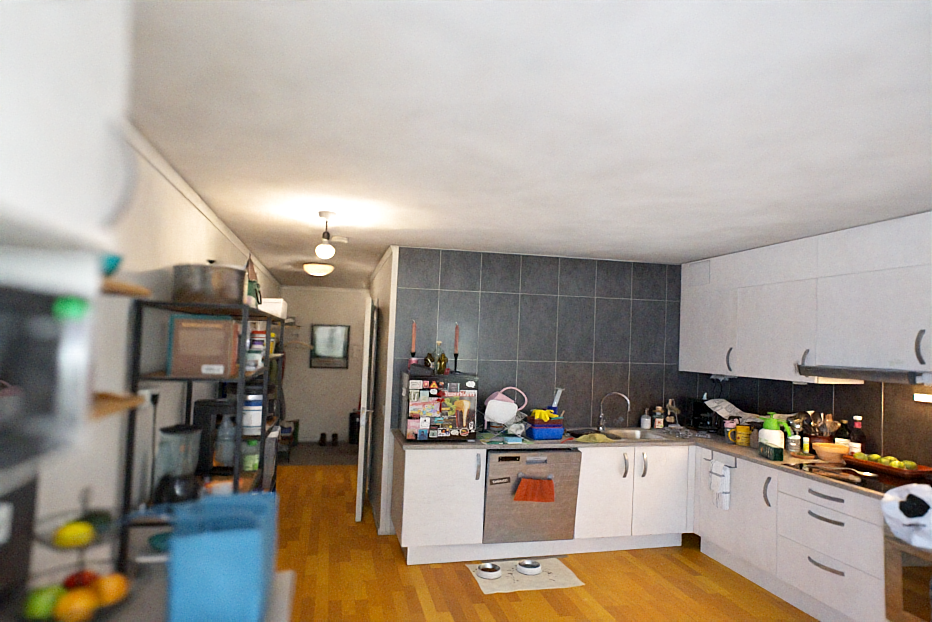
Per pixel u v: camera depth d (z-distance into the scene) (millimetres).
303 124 1737
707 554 3601
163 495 1952
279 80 1442
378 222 3171
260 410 2975
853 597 2551
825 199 2407
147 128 1810
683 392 4344
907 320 2627
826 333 3049
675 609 2851
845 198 2384
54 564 1463
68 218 690
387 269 4239
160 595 1300
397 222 3156
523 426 3525
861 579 2517
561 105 1542
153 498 1976
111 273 1243
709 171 2074
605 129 1703
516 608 2814
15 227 617
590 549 3603
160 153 2058
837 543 2637
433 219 3051
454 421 3406
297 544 3604
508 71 1358
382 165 2127
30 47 595
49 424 593
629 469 3579
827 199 2407
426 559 3344
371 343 4620
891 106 1495
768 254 3494
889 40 1186
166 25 1204
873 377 2650
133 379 1893
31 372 591
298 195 2615
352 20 1160
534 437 3544
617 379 4232
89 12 725
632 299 4281
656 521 3605
